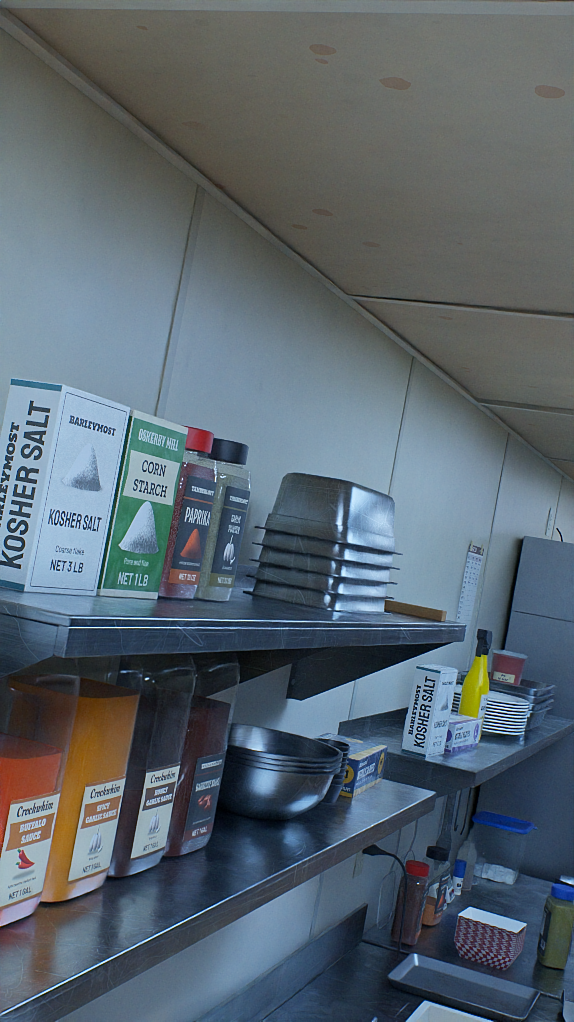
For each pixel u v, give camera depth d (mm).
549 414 3608
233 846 1706
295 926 2808
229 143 1641
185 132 1627
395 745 2935
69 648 1028
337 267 2211
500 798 4473
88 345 1610
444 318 2492
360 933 3217
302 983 2813
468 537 3796
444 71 1269
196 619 1255
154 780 1479
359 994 2847
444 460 3383
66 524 1223
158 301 1764
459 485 3585
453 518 3581
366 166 1637
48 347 1525
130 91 1511
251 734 2075
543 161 1484
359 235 1979
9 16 1334
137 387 1747
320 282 2329
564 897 3324
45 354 1522
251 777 1848
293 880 1673
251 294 2052
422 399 3090
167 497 1411
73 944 1212
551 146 1428
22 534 1186
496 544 4199
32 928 1236
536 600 4491
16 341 1461
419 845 3838
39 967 1136
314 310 2323
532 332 2473
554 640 4456
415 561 3269
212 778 1643
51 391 1188
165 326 1794
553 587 4474
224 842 1719
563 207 1651
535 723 3789
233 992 2499
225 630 1325
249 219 1962
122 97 1536
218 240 1909
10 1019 1036
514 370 2970
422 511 3256
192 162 1748
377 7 1131
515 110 1338
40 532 1186
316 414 2419
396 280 2233
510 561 4474
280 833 1833
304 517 1980
